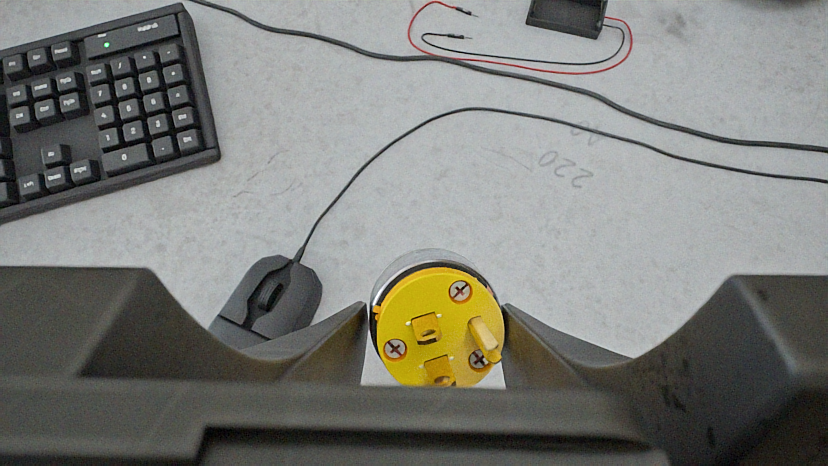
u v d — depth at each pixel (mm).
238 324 324
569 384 83
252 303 337
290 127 397
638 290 351
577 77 401
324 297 357
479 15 421
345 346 122
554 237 364
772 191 368
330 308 354
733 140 377
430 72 407
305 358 89
